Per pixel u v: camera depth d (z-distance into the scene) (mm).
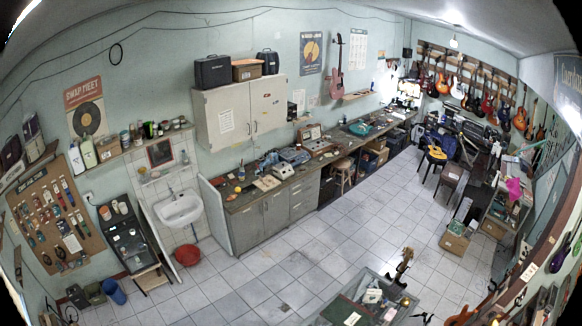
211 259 2857
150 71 1887
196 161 2634
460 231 2759
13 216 933
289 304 2395
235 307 2325
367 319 1375
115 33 1459
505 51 3054
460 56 3962
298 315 2278
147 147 2151
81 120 1549
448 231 2819
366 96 4428
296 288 2574
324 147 3344
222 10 2073
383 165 4679
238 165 3080
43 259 1338
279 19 2559
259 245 3096
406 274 2644
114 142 1729
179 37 1928
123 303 2043
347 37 3441
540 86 1125
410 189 4060
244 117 2465
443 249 2901
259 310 2316
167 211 2456
